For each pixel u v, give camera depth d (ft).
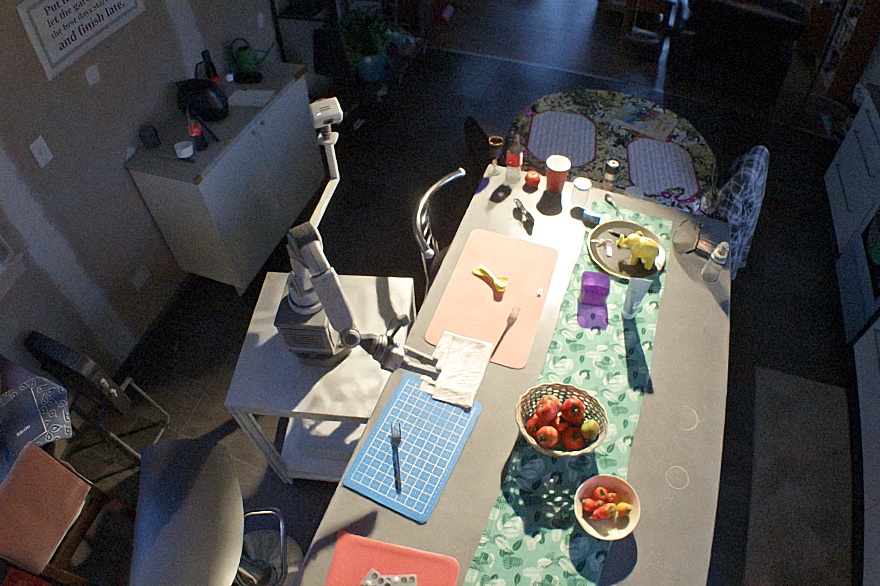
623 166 7.598
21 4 5.023
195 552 4.479
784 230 10.239
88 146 6.850
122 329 8.483
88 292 7.570
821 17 13.810
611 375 4.981
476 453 4.565
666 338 5.213
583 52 14.608
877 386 6.810
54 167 6.386
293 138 9.422
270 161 8.945
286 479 7.210
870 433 6.663
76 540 5.653
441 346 5.209
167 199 7.921
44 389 5.600
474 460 4.528
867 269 7.946
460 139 12.081
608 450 4.535
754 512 6.883
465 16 16.117
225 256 8.599
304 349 5.517
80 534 5.709
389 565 3.742
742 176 6.775
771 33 11.145
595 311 5.431
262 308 6.178
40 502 4.587
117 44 6.743
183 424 7.975
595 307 5.462
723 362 5.022
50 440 5.217
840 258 9.084
